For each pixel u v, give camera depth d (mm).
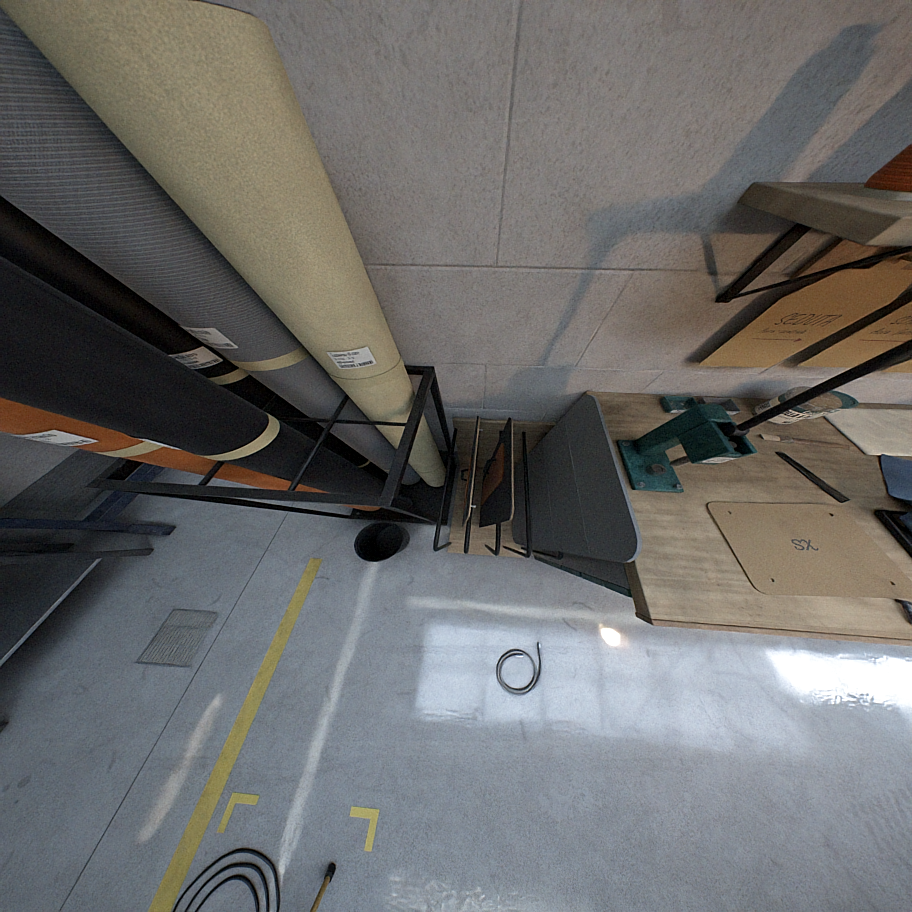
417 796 768
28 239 269
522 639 1002
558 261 380
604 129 255
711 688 913
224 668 951
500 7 200
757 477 524
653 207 312
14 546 1075
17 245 268
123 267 258
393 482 416
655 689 912
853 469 535
